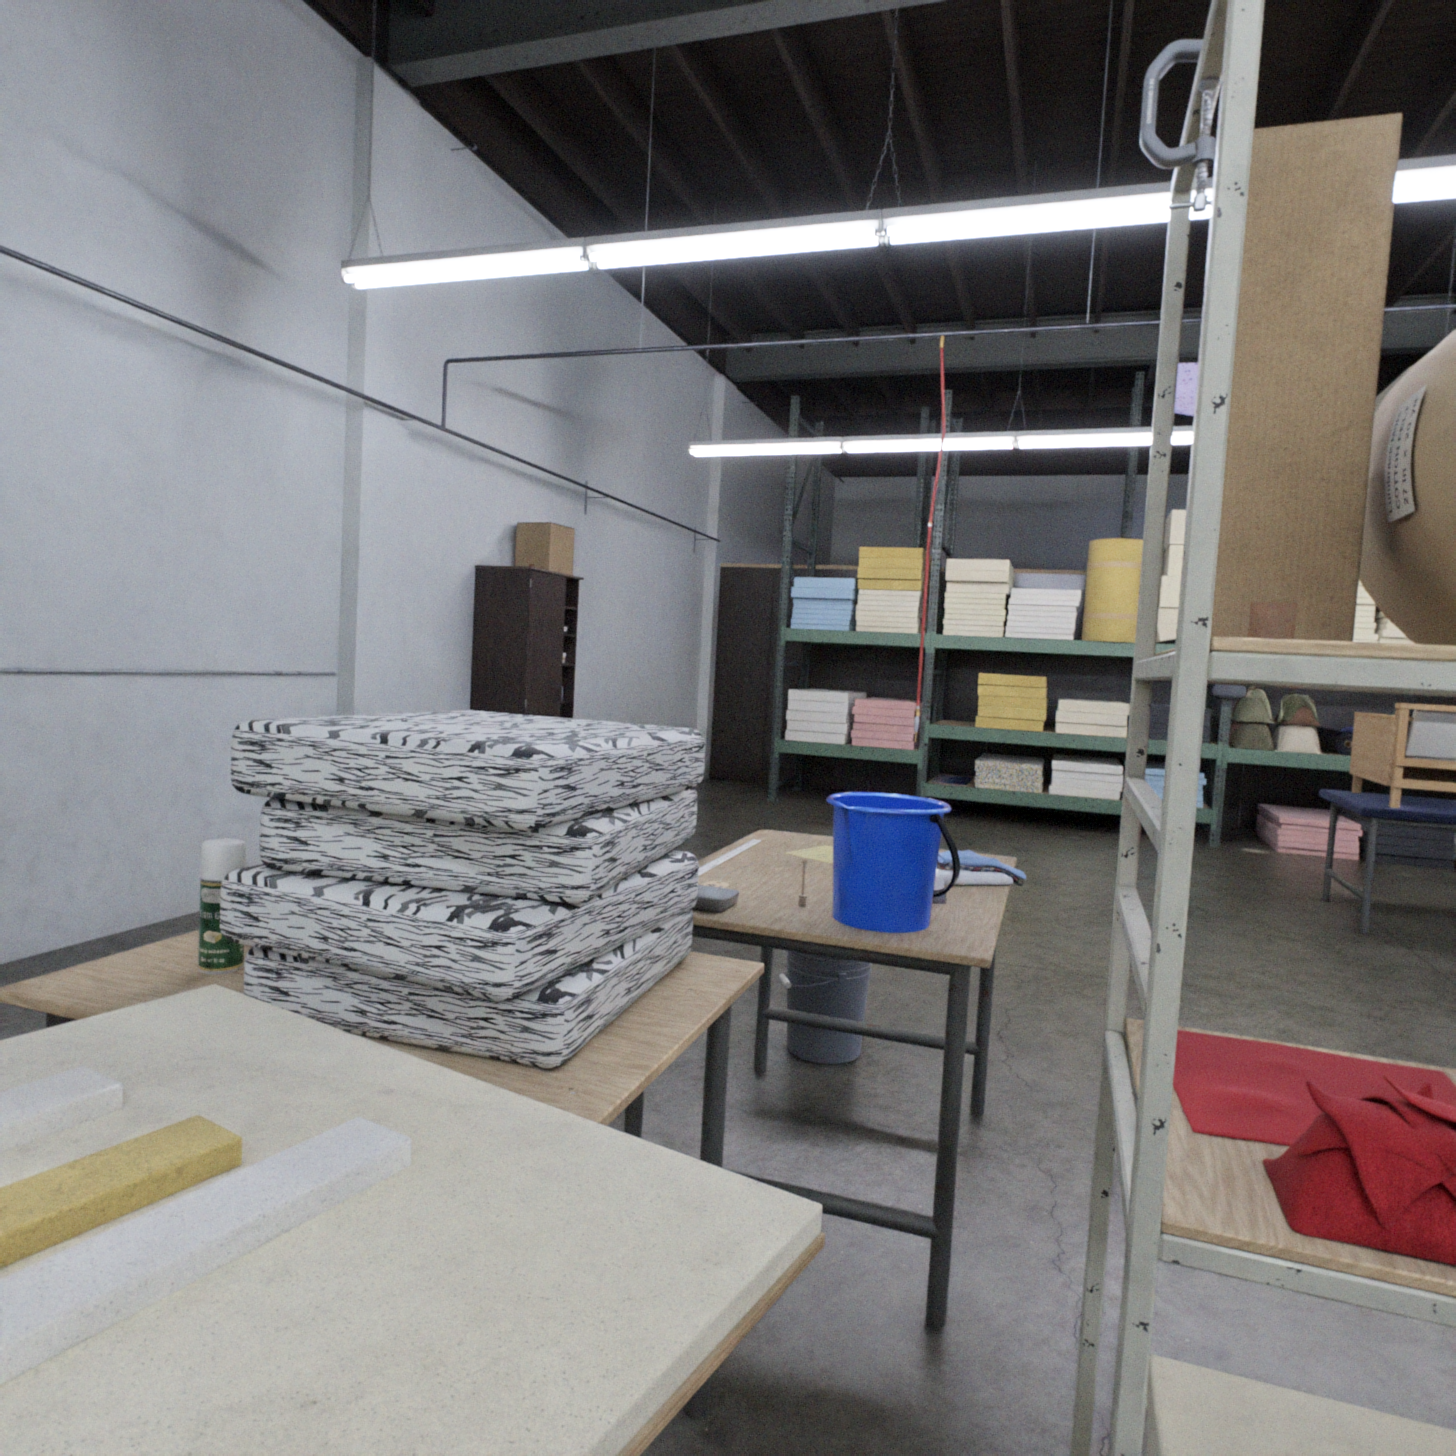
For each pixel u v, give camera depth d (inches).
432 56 210.88
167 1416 21.89
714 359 424.28
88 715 164.67
